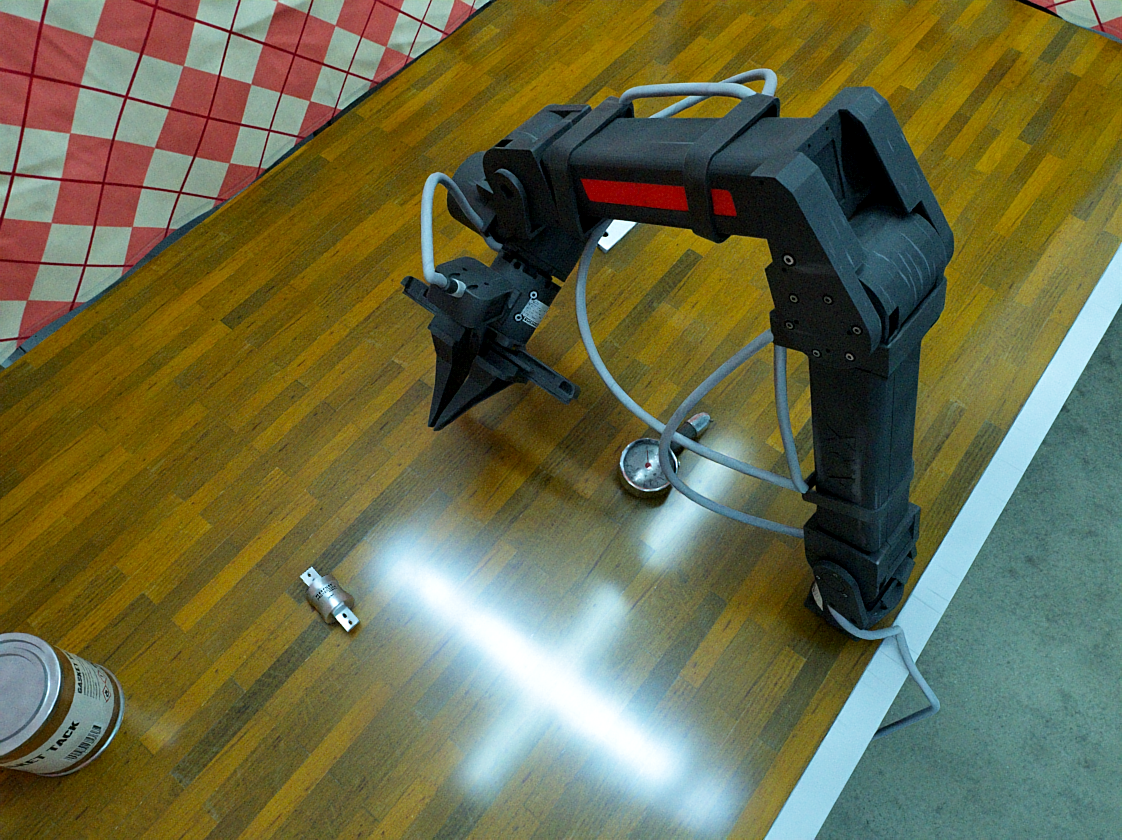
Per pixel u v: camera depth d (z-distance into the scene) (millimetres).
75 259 839
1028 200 950
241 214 940
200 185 914
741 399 820
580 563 736
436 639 703
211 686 684
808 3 1128
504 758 657
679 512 760
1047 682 1449
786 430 528
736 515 646
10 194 750
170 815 637
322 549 743
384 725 669
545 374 651
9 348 841
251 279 894
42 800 642
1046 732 1409
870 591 610
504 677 687
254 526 753
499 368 641
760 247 916
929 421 807
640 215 505
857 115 408
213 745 661
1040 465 1657
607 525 754
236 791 645
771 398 820
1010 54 1076
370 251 913
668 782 648
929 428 803
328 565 735
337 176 969
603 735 665
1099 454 1669
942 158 983
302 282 892
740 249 914
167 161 867
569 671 690
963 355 845
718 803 641
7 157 729
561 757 657
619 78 1053
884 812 1348
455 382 679
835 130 414
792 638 703
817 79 1052
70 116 760
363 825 633
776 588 725
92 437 799
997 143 995
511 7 1124
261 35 871
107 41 746
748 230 447
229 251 913
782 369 491
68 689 599
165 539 747
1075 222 934
